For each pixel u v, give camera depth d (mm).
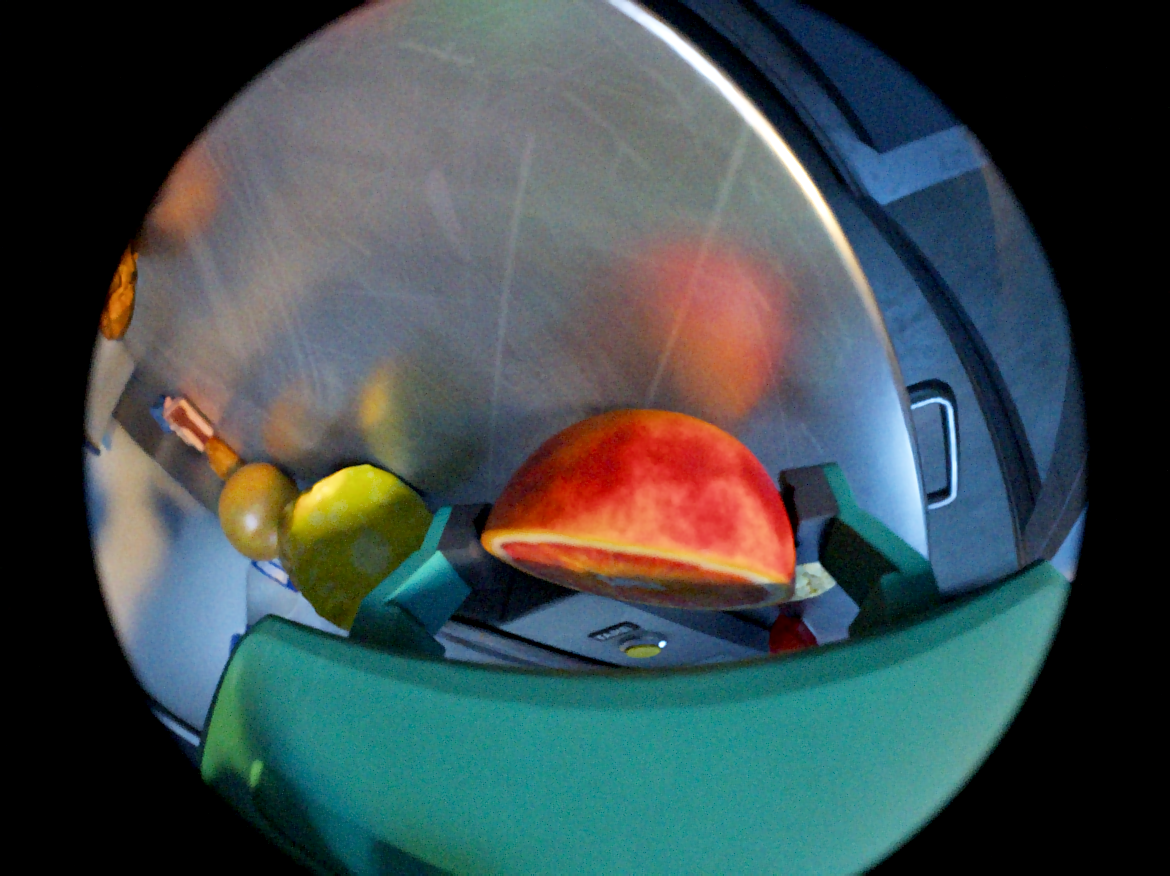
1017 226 340
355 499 166
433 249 70
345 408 140
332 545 153
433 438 141
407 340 97
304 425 170
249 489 223
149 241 60
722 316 69
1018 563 162
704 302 67
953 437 187
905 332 841
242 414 193
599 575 86
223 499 213
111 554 195
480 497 178
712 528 57
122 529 225
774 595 73
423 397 119
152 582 252
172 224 56
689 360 81
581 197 55
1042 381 611
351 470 167
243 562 385
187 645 268
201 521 347
